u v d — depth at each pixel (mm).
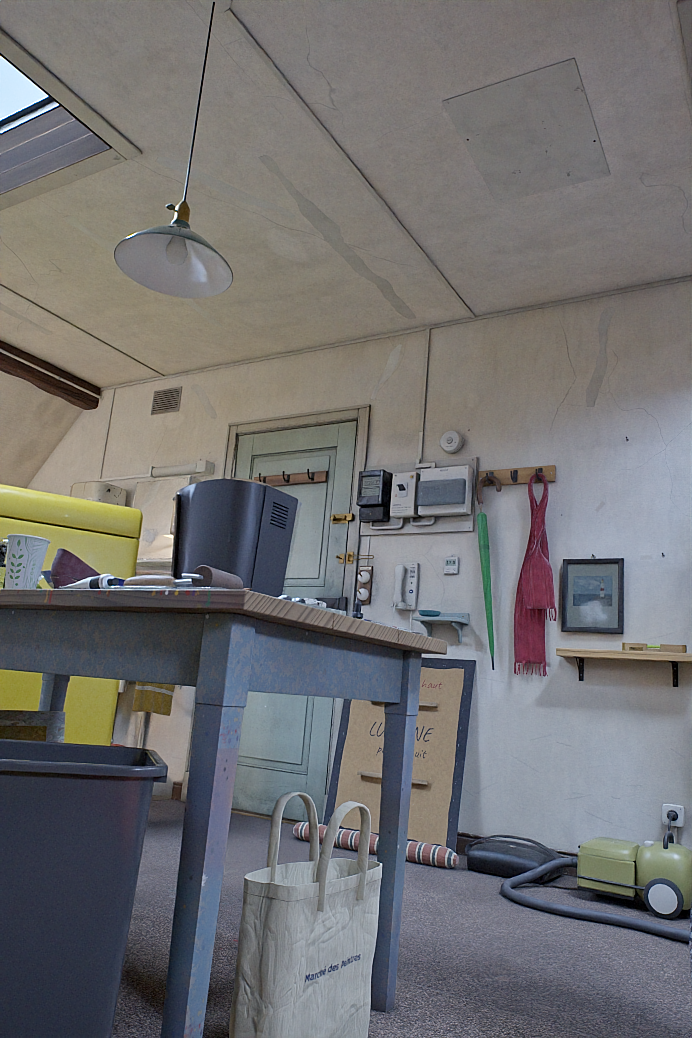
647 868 2516
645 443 3228
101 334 4352
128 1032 1348
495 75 2339
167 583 1318
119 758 1228
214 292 2069
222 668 1146
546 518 3371
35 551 1471
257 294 3762
